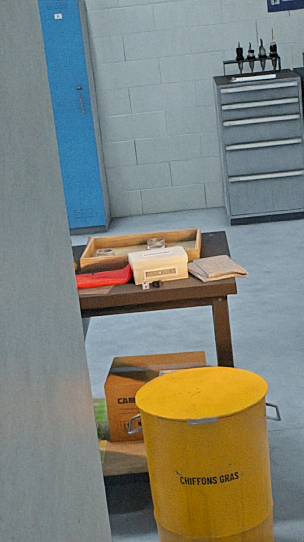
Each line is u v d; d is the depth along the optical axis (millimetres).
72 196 7563
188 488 2916
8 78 1198
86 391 1627
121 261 3485
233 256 6612
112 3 7672
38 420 1166
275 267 6262
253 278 6087
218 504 2919
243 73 7753
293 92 7127
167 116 7897
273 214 7399
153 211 8105
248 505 2953
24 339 1130
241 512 2946
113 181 8045
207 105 7869
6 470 966
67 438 1373
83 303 3231
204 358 3735
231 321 5375
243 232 7197
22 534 1010
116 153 7983
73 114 7396
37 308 1238
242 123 7163
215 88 7307
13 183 1161
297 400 4301
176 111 7886
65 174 7518
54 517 1207
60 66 7304
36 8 1500
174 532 2993
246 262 6441
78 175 7519
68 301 1523
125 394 3569
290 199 7336
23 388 1094
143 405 2951
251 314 5449
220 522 2936
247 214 7372
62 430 1337
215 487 2903
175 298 3221
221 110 7178
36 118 1388
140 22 7706
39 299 1259
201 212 7958
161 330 5357
